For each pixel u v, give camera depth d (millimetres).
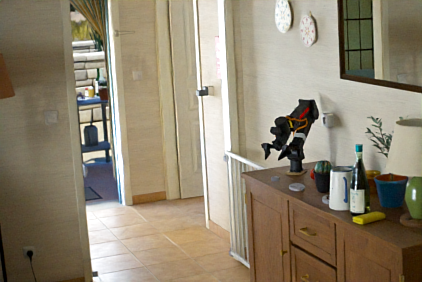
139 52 6846
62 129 4857
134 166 6966
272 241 4050
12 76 4683
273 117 4970
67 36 4781
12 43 4656
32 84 4741
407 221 3224
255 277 4308
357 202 3368
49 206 4884
